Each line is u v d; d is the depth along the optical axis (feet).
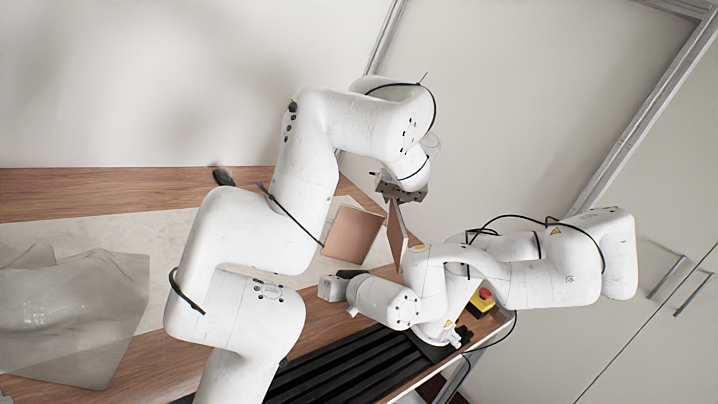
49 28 3.275
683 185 4.766
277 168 1.836
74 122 3.760
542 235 3.037
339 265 4.295
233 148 5.052
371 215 4.176
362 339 3.343
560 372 5.754
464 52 4.925
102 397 2.355
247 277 1.859
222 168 5.047
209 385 1.917
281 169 1.810
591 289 2.346
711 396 4.732
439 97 5.171
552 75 4.308
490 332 4.339
